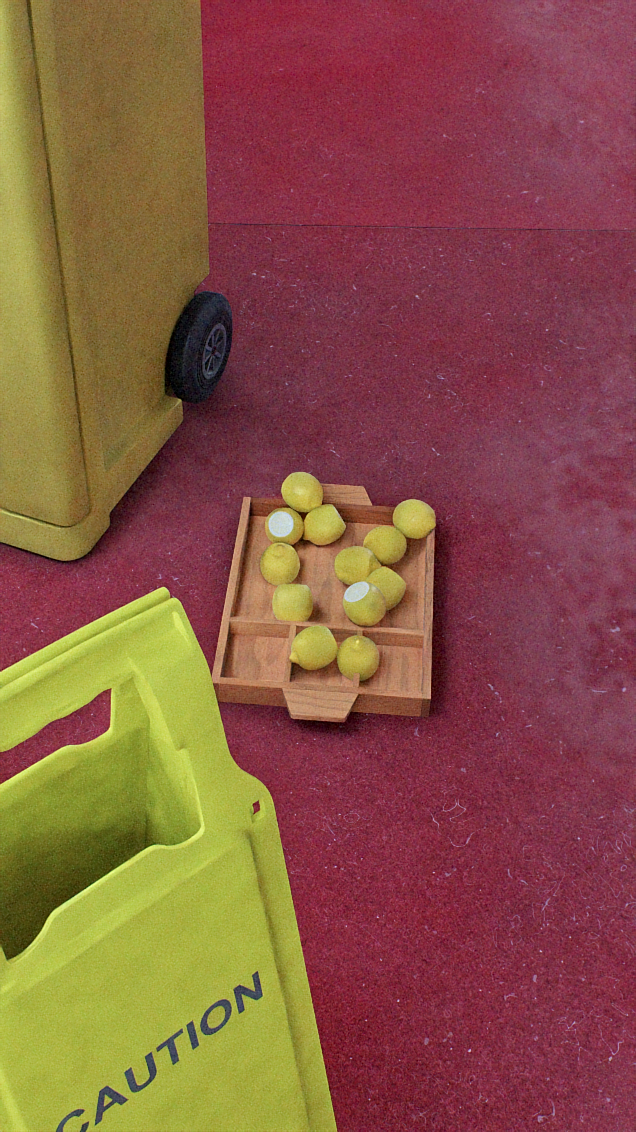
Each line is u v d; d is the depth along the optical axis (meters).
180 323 2.273
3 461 1.997
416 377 2.484
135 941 0.813
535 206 2.936
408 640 1.980
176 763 0.878
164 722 0.761
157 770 0.930
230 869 0.845
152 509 2.211
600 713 1.923
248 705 1.919
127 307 2.074
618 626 2.045
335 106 3.254
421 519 2.082
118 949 0.805
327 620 2.027
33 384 1.864
